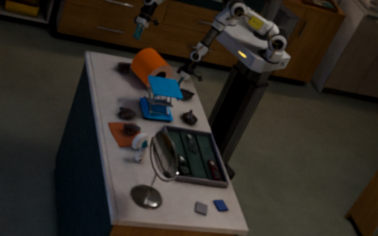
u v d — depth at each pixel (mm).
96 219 2564
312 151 4910
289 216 4134
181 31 5009
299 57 5463
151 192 2480
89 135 2890
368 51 5575
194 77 5166
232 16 3012
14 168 3555
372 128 5613
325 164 4825
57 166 3515
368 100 6050
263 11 3358
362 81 5799
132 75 3169
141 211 2396
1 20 4774
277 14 3293
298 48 5395
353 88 5832
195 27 5015
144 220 2363
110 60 3207
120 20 4817
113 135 2711
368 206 4142
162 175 2617
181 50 5130
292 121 5178
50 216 3364
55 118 4057
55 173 3615
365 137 5425
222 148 3763
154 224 2379
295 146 4876
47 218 3345
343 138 5265
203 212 2510
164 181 2353
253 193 4191
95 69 3086
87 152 2880
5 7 4723
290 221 4095
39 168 3630
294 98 5523
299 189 4427
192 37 5071
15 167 3564
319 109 5530
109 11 4744
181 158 2721
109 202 2390
